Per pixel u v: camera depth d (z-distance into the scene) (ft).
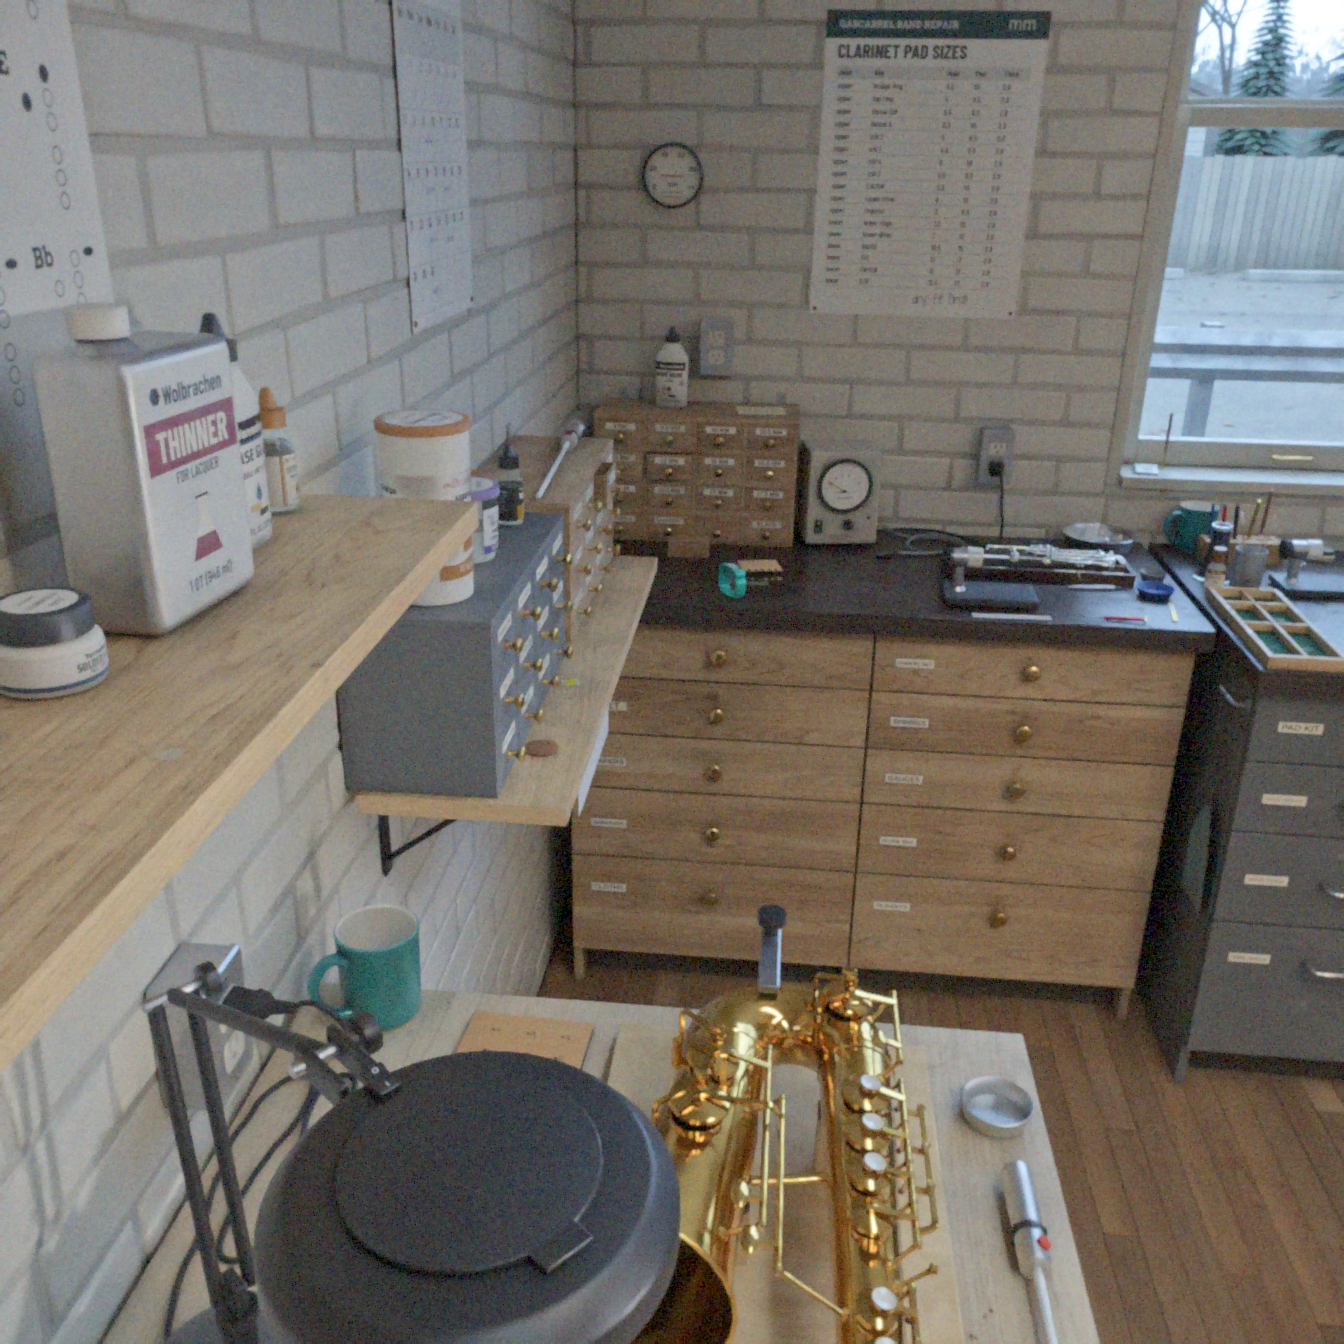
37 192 2.535
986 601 7.635
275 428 3.230
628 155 8.422
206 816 1.911
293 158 3.808
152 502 2.379
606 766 8.181
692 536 8.781
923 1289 3.093
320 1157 1.795
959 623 7.489
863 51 8.055
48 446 2.349
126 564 2.409
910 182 8.313
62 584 2.713
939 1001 8.762
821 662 7.771
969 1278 3.190
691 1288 2.962
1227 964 7.620
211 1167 3.484
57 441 2.339
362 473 4.574
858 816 8.145
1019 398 8.770
